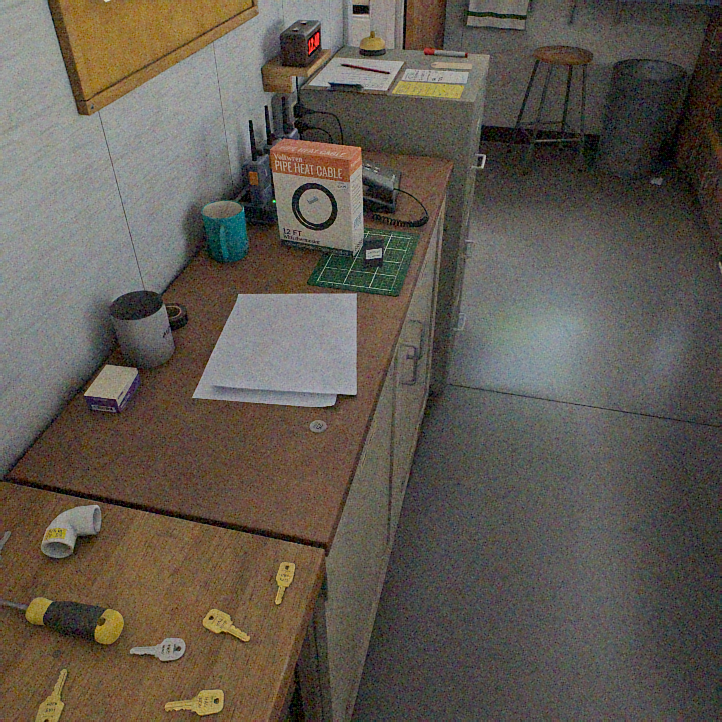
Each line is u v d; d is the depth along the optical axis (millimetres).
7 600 708
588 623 1629
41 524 785
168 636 676
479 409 2232
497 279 2879
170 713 617
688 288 2822
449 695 1493
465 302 2739
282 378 993
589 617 1641
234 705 622
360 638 1393
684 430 2153
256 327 1092
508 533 1838
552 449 2087
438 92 1699
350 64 1870
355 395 965
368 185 1401
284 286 1196
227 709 620
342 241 1255
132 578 728
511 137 4112
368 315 1124
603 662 1552
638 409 2231
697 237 3176
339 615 1012
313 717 966
